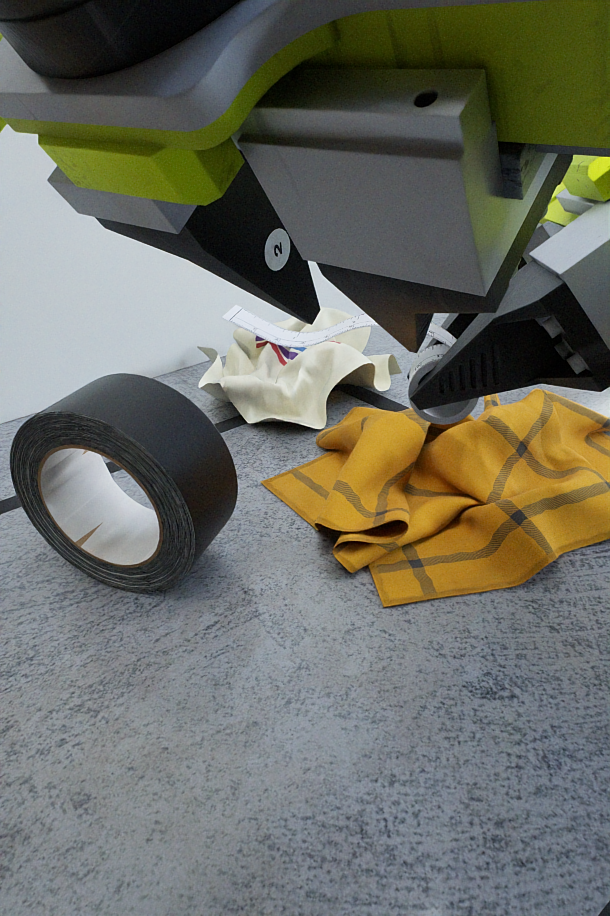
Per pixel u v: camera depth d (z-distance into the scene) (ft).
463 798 0.753
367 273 0.368
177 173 0.285
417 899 0.661
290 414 1.735
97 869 0.716
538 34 0.215
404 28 0.238
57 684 0.966
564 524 1.149
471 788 0.763
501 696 0.878
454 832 0.719
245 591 1.122
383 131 0.251
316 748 0.830
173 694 0.930
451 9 0.222
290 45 0.252
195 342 2.195
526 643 0.959
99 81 0.267
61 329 1.903
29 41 0.263
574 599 1.034
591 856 0.684
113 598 1.135
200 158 0.282
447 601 1.056
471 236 0.276
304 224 0.337
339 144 0.269
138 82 0.253
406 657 0.955
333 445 1.518
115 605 1.118
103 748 0.857
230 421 1.774
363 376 1.763
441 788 0.767
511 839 0.707
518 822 0.723
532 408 1.272
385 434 1.272
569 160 0.354
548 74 0.226
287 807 0.762
